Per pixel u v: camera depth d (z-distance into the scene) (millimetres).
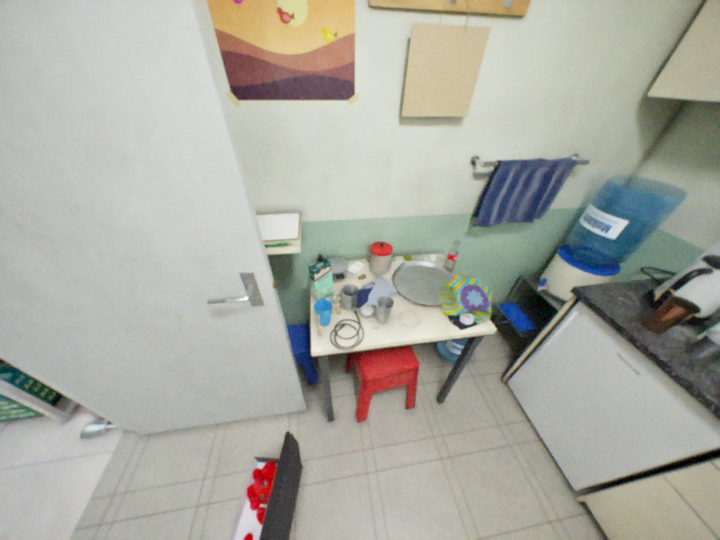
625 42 891
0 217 543
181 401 1165
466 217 1279
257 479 1145
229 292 781
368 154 1003
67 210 554
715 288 837
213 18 699
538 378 1317
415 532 1078
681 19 872
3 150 469
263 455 1278
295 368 1138
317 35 754
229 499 1146
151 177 538
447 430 1387
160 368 977
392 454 1295
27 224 560
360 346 921
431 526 1094
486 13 773
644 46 908
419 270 1271
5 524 1067
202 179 556
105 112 457
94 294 708
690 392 735
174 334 865
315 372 1554
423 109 888
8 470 1206
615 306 971
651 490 864
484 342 1845
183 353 939
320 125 911
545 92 956
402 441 1341
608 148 1151
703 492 739
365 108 898
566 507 1152
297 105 861
